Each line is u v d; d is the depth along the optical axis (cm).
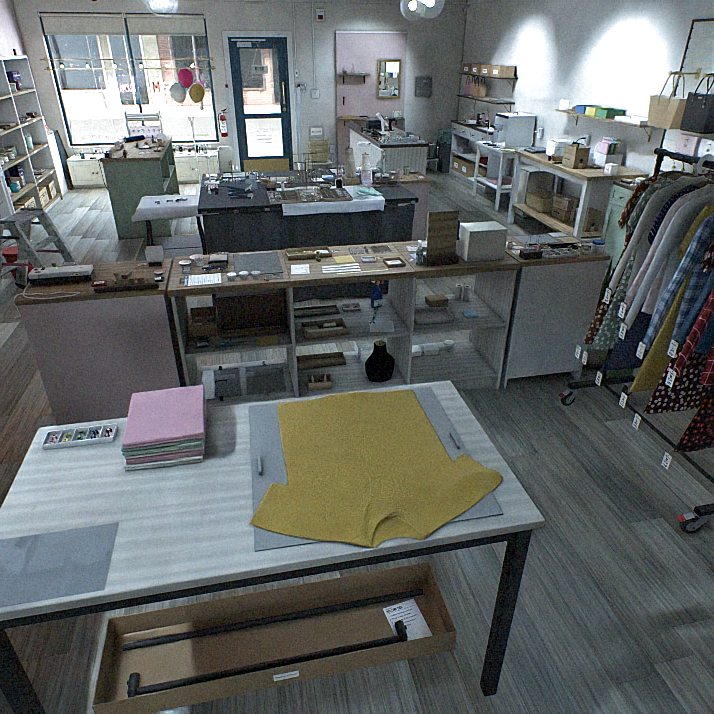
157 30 854.9
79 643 214.0
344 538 146.5
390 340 385.3
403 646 204.2
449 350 395.0
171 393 188.5
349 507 156.0
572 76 663.2
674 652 211.3
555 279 339.3
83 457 176.0
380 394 206.2
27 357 409.3
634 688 199.4
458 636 216.9
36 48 829.8
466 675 203.4
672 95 496.6
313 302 497.5
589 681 201.6
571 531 263.8
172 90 744.6
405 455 175.9
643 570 244.3
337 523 150.9
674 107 479.6
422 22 921.7
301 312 360.2
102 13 828.4
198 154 907.2
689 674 203.9
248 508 156.8
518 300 341.0
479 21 885.5
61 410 312.7
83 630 218.8
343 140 981.6
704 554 252.0
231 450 179.2
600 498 283.0
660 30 523.7
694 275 243.3
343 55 916.7
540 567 245.6
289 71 913.9
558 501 281.1
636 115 565.7
